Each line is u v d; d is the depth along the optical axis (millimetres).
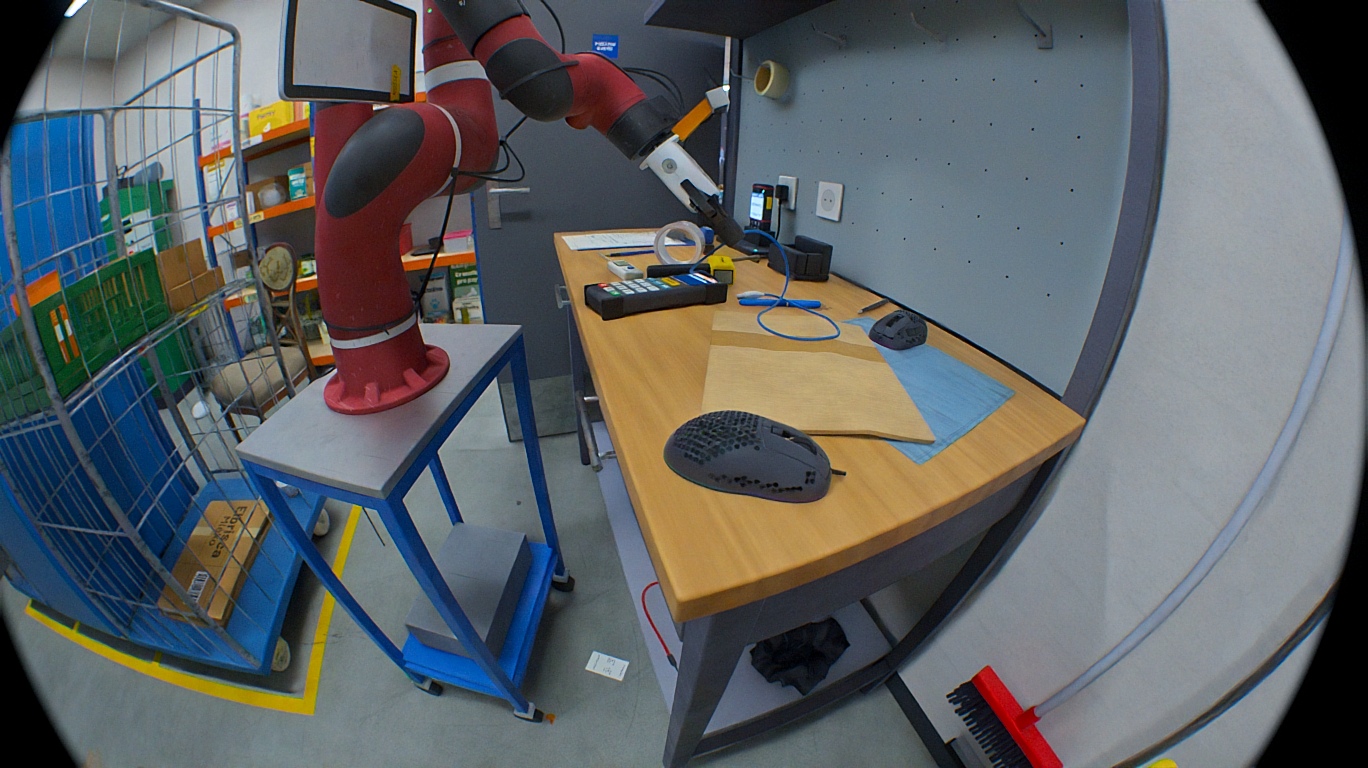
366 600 956
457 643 661
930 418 353
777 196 980
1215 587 151
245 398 1085
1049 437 322
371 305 430
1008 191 429
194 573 616
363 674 747
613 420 343
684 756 533
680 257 903
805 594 313
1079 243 340
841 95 710
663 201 1440
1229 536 136
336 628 842
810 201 905
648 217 1453
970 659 578
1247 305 136
